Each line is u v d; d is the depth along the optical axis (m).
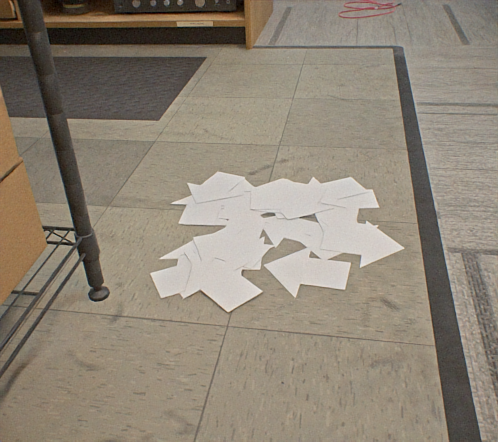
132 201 1.128
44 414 0.697
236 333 0.798
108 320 0.835
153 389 0.721
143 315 0.841
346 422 0.664
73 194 0.773
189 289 0.878
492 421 0.654
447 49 1.860
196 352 0.771
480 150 1.234
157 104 1.572
